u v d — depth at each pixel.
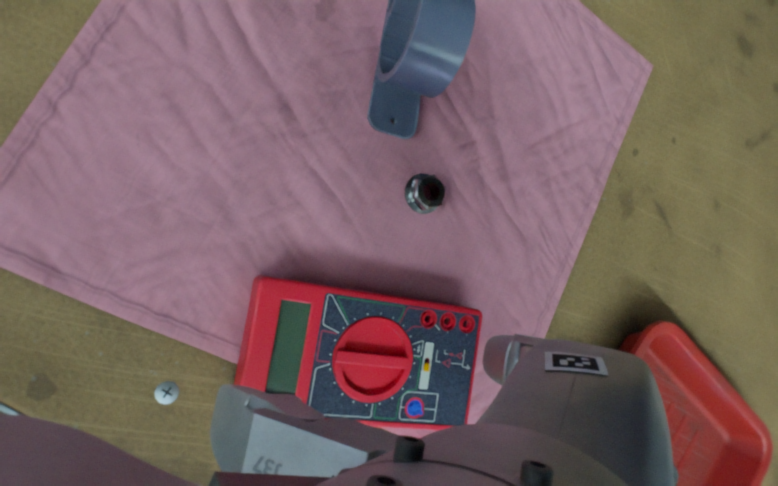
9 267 0.237
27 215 0.240
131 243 0.255
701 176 0.408
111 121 0.254
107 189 0.252
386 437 0.128
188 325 0.263
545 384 0.112
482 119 0.333
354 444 0.117
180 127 0.266
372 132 0.305
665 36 0.399
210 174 0.270
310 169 0.290
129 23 0.260
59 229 0.244
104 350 0.251
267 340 0.254
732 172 0.421
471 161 0.329
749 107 0.432
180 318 0.262
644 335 0.341
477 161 0.330
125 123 0.256
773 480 0.425
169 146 0.263
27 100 0.243
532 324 0.341
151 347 0.258
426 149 0.317
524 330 0.338
